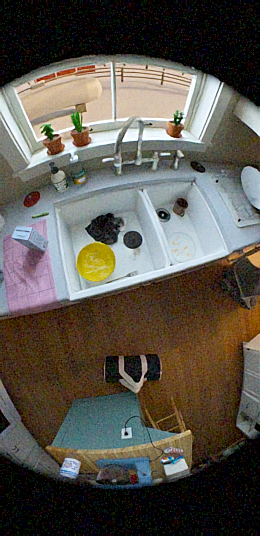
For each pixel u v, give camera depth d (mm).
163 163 717
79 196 691
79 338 1417
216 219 675
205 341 1376
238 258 779
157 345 1391
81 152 558
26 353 1378
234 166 743
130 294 1491
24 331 1428
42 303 586
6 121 243
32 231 491
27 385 1292
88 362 1368
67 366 1358
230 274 1320
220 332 1385
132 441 520
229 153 622
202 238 854
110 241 879
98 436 611
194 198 790
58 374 1337
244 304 1227
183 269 645
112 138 535
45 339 1414
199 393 1243
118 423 751
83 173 612
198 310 1443
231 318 1408
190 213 897
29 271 610
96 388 1307
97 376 1336
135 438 546
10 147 368
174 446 413
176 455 381
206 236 805
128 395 1152
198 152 654
